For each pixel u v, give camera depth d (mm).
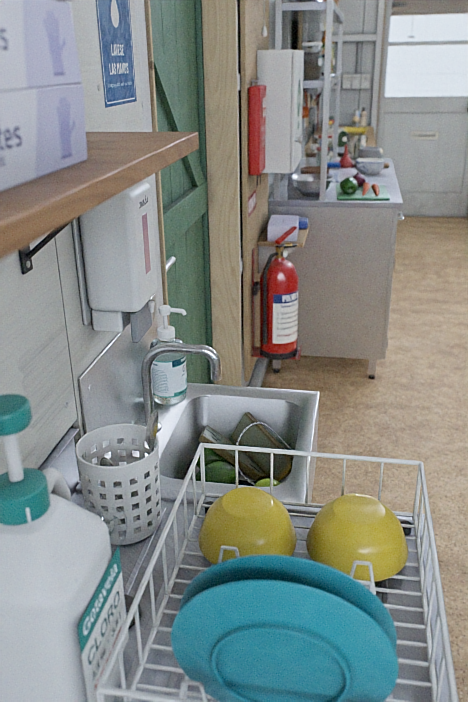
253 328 2747
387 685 572
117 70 1093
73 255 963
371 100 6268
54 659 577
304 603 533
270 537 823
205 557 847
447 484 2524
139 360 1281
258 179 2681
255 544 816
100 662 629
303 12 2925
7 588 558
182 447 1312
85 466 860
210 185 2315
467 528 2289
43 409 896
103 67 1033
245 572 571
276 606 538
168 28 1826
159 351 1175
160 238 1433
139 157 592
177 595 788
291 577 562
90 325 1042
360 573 801
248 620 548
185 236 2138
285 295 2612
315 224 3067
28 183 476
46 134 505
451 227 6236
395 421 2962
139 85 1206
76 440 1034
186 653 596
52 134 514
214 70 2163
